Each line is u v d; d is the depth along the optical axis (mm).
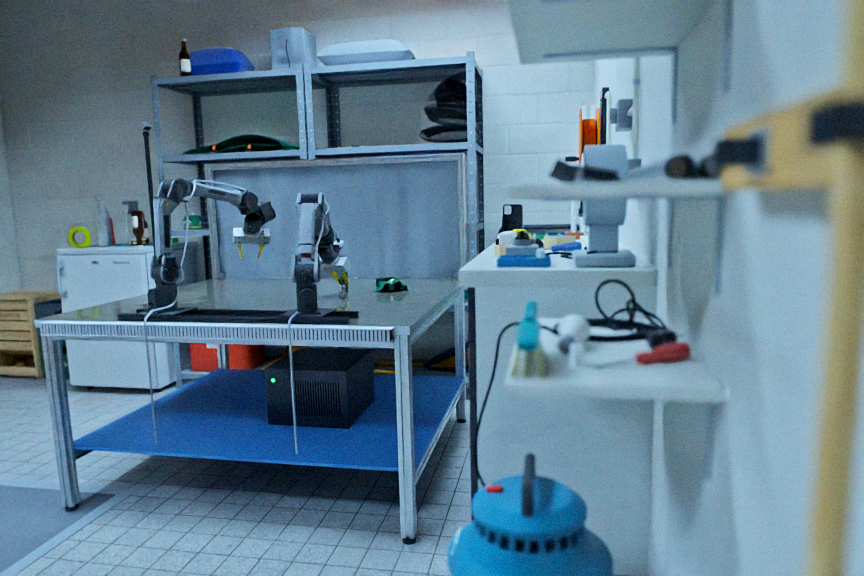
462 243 2872
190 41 3771
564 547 1092
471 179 3133
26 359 4166
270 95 3727
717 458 876
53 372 2097
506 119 3489
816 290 552
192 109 3835
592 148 1431
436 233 2919
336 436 2215
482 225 3512
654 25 1014
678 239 1150
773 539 654
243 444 2160
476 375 1488
